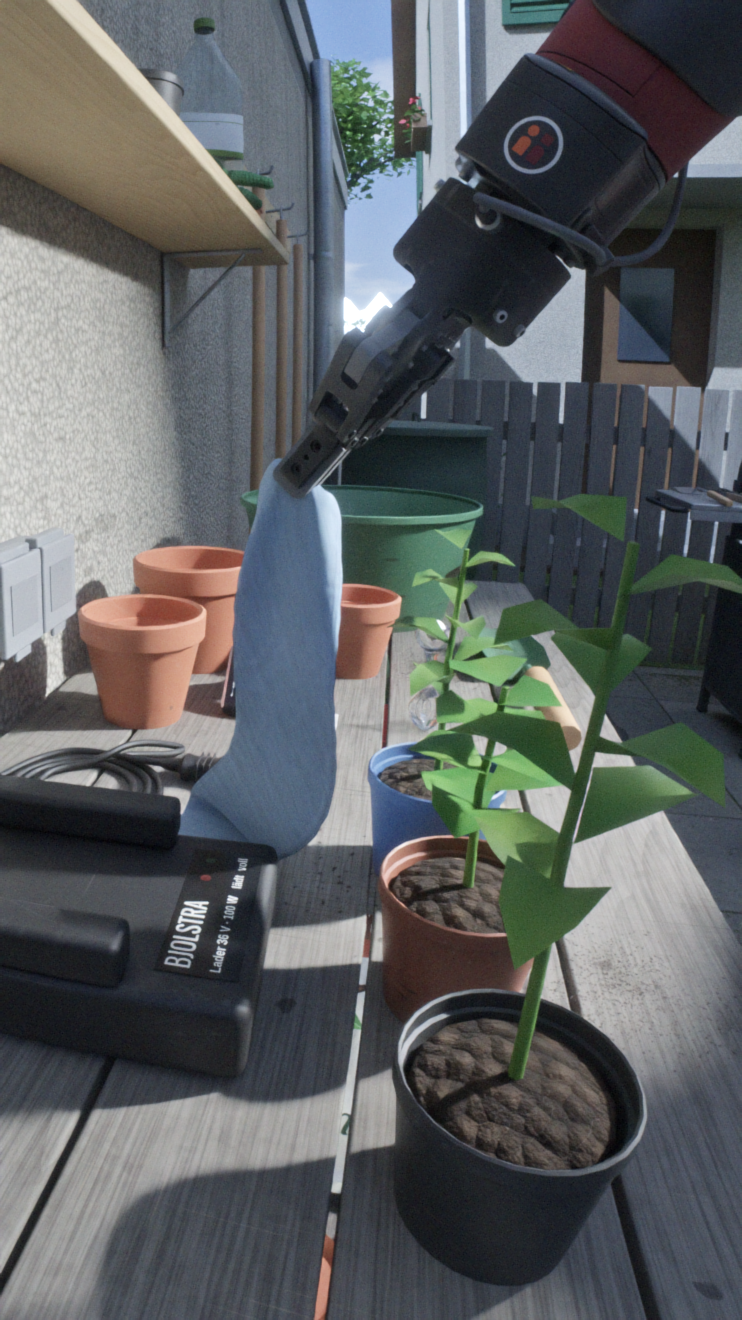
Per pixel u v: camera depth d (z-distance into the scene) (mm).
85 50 433
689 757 189
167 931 383
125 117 556
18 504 769
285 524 434
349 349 339
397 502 1232
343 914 465
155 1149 306
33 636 678
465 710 349
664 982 375
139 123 570
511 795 594
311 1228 265
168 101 690
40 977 354
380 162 23201
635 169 281
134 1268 253
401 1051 276
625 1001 366
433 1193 241
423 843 411
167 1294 243
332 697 425
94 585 981
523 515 3250
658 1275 234
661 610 3114
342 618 836
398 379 366
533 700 332
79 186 758
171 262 1207
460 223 322
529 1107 238
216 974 350
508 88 280
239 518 1862
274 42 2096
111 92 504
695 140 280
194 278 1345
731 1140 281
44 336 796
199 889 417
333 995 396
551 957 407
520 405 3155
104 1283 248
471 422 3245
